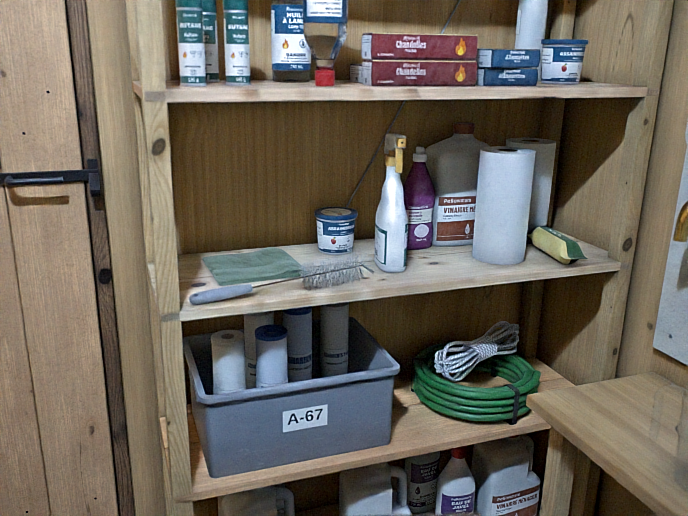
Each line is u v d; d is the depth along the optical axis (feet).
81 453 4.823
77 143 4.207
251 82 4.116
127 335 4.697
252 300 3.813
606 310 4.791
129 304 4.637
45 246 4.323
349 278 3.982
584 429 3.893
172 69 4.284
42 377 4.566
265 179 4.705
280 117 4.612
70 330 4.536
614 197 4.845
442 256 4.686
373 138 4.891
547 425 4.840
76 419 4.735
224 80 4.313
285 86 3.739
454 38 3.917
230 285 4.049
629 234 4.572
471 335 5.728
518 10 4.781
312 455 4.324
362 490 4.801
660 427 3.928
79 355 4.608
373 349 4.685
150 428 4.966
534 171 4.856
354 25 4.599
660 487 3.385
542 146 4.803
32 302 4.398
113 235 4.463
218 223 4.683
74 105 4.142
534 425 4.796
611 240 4.679
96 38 4.084
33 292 4.382
